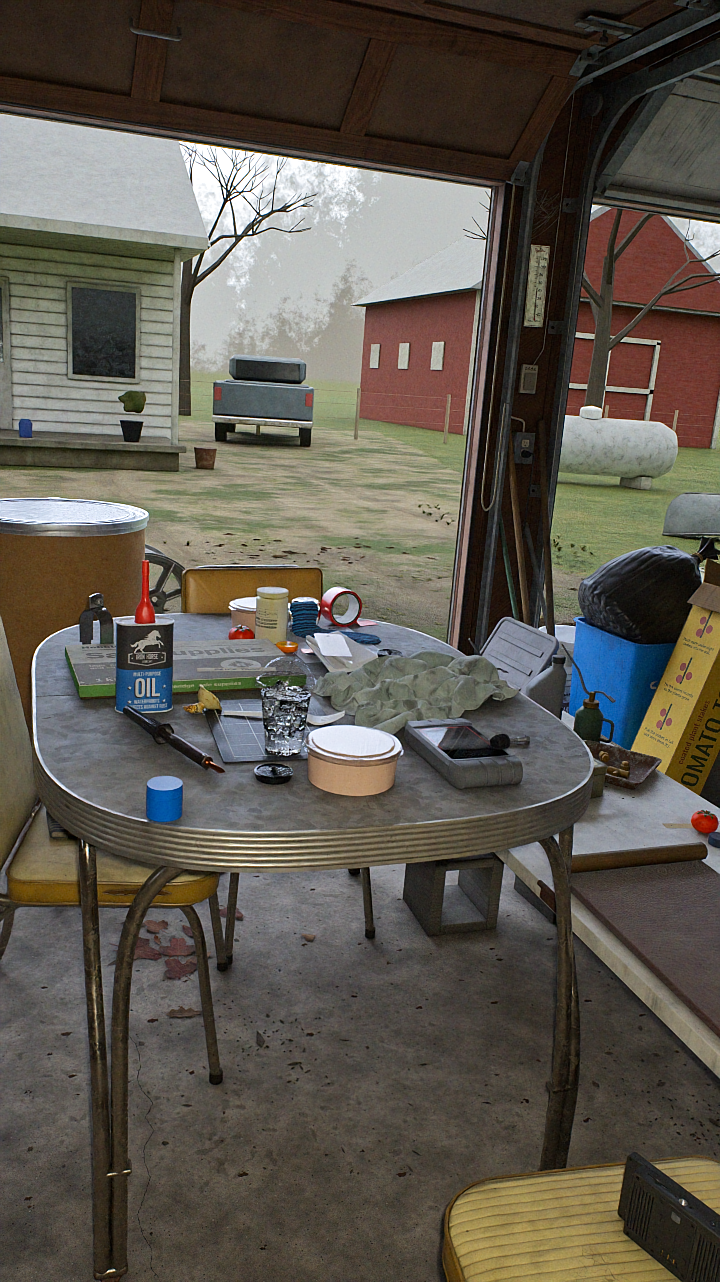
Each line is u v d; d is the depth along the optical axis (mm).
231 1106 1837
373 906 2578
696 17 2706
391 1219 1614
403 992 2221
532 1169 1739
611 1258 1036
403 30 2931
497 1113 1869
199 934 1831
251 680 1867
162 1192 1634
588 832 2078
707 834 2110
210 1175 1676
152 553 4216
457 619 4082
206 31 2853
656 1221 1028
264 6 2796
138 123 3097
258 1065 1952
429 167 3434
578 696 3430
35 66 2874
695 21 2710
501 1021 2143
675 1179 1150
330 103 3144
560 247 3739
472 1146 1782
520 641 3725
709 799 3230
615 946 1650
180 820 1313
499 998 2224
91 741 1566
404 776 1516
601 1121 1867
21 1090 1840
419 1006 2175
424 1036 2075
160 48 2867
